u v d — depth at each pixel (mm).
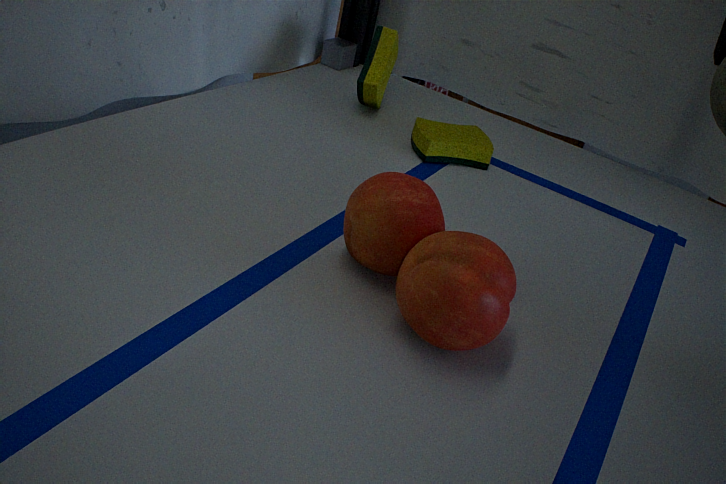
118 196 525
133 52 673
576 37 828
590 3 803
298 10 853
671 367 479
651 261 619
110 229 484
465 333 404
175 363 382
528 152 804
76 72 609
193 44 719
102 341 385
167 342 395
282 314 440
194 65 735
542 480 363
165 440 335
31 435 319
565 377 444
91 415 338
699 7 737
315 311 450
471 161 721
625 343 493
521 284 536
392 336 444
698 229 709
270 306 444
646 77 800
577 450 387
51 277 424
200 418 351
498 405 407
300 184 608
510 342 465
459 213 623
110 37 640
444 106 892
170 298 431
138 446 328
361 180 642
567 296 534
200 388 370
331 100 821
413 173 681
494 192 682
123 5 637
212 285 451
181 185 561
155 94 716
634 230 671
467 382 420
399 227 454
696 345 511
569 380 442
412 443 367
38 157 552
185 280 450
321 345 421
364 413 378
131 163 576
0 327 377
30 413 330
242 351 402
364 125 771
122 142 607
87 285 425
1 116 586
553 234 626
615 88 832
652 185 794
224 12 762
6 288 406
